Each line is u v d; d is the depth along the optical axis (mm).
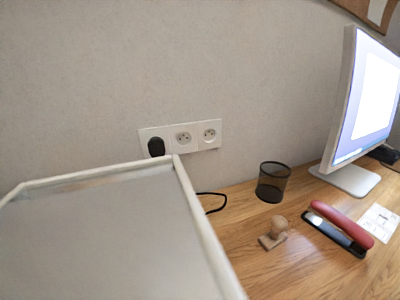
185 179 108
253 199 391
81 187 120
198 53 283
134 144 321
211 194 423
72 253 58
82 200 93
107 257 58
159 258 58
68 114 254
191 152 377
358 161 516
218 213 355
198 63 291
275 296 187
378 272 171
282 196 365
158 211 83
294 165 554
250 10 273
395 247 196
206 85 316
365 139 324
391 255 186
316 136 526
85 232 70
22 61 192
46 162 274
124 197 95
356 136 292
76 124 266
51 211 83
